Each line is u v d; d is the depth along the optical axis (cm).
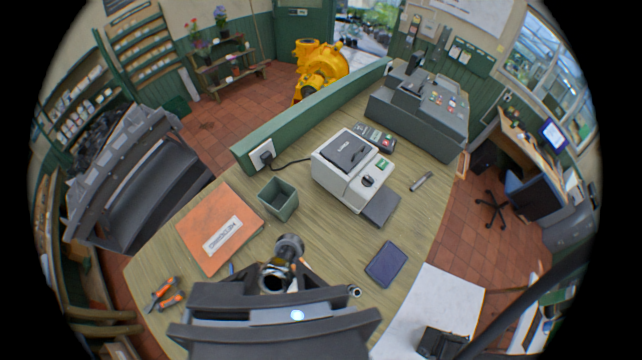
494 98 135.6
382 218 43.8
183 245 39.4
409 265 39.0
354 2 619.3
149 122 44.3
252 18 216.9
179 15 133.9
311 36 238.5
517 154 136.5
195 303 6.1
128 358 37.5
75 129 81.9
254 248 40.7
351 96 75.0
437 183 52.9
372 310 6.6
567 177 77.6
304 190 50.2
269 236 42.5
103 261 94.9
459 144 48.6
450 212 142.9
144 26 106.7
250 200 47.8
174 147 84.4
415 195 50.2
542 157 95.4
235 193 47.1
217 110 215.3
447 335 26.8
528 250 112.0
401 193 50.5
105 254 99.5
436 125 50.8
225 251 38.3
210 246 38.6
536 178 72.4
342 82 65.1
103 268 91.0
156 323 26.4
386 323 31.5
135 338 65.2
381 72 86.3
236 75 220.6
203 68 193.9
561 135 71.5
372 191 37.8
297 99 164.6
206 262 36.4
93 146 67.8
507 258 112.2
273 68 287.4
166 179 72.8
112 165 35.6
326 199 48.8
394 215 46.5
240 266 38.0
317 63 158.5
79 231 26.9
